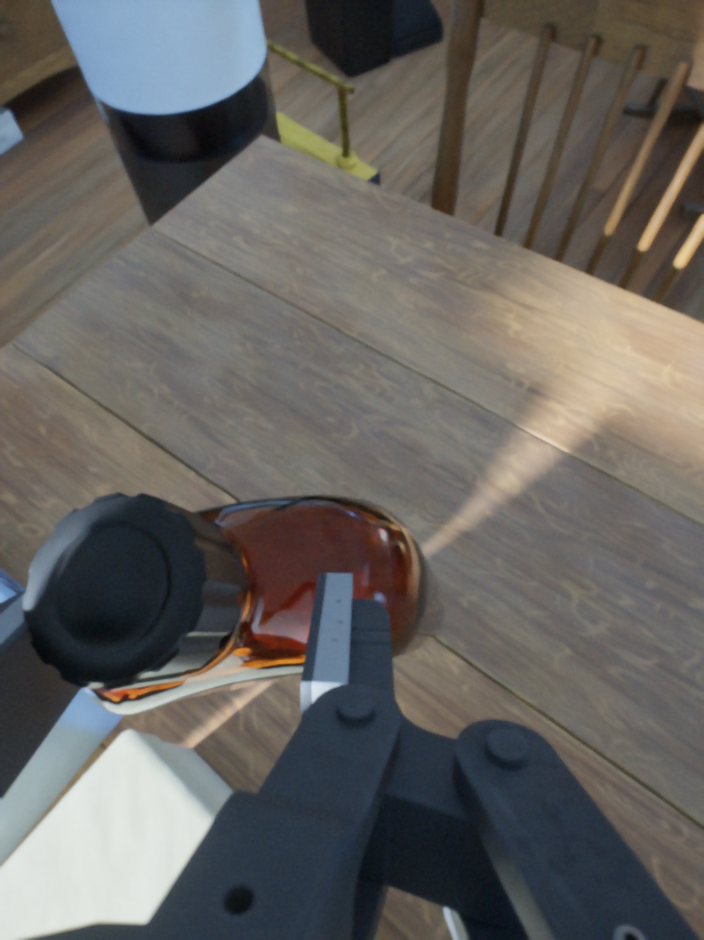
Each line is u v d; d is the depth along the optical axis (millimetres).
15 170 1969
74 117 2090
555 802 66
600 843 61
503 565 481
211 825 56
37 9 1837
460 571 481
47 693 105
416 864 74
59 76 2213
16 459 554
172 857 302
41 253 1779
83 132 2047
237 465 538
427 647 454
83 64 752
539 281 621
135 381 589
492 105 1993
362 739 74
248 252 666
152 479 536
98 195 1889
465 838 70
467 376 570
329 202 697
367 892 76
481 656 449
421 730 83
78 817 313
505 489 512
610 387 555
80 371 599
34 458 554
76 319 632
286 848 54
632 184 636
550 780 69
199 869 52
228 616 105
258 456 542
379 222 676
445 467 526
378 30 2018
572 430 536
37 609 98
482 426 543
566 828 63
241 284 643
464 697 436
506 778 69
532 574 476
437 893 74
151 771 321
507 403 553
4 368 606
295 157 739
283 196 706
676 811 397
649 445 525
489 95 2019
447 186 741
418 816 72
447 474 522
